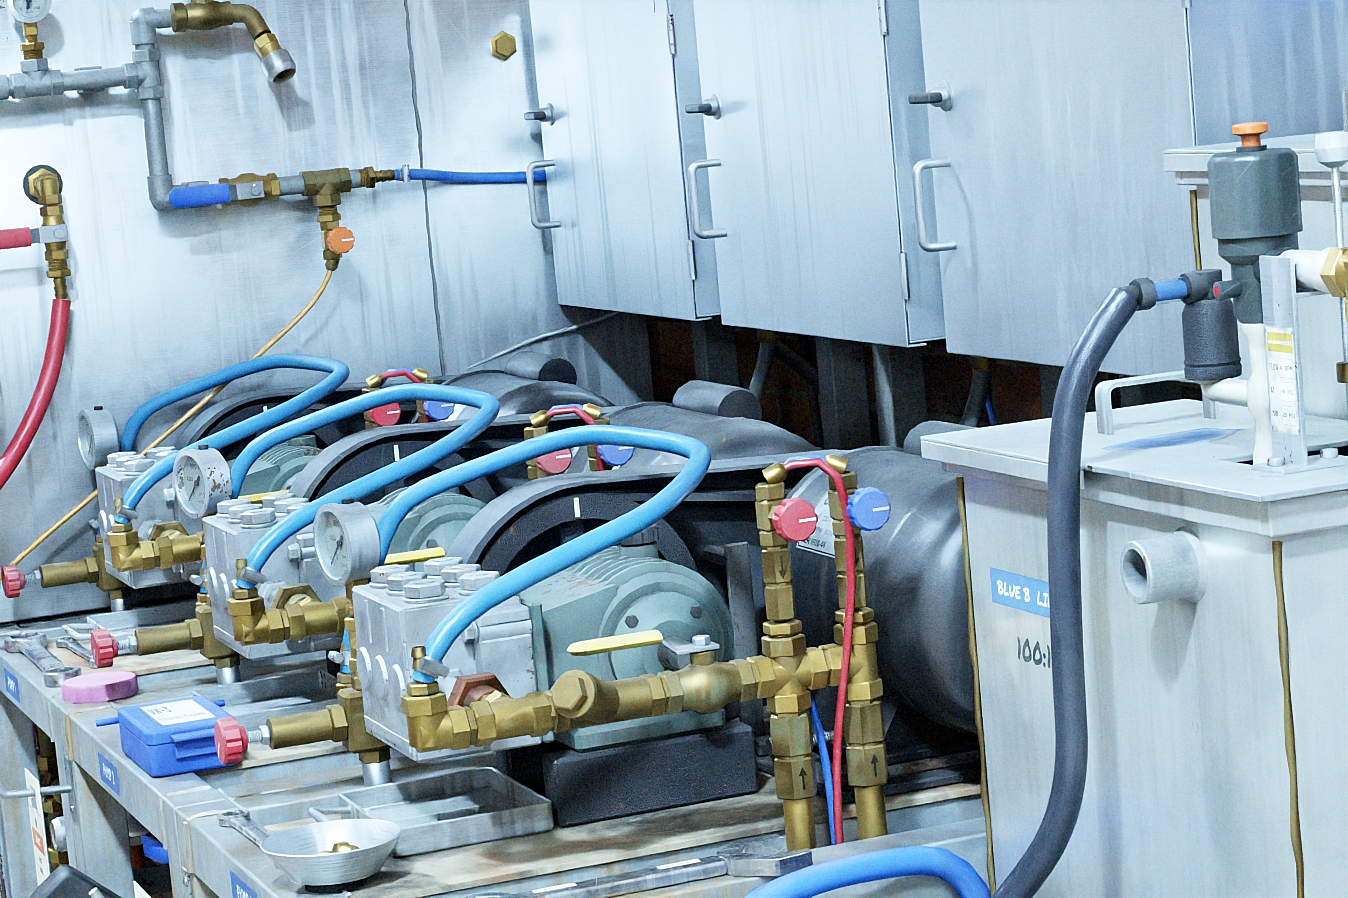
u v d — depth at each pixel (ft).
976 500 7.018
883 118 9.119
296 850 7.420
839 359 10.983
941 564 7.419
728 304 10.422
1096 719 6.618
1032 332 8.424
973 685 7.457
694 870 7.077
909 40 9.103
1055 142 8.167
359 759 8.262
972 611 7.113
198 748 8.686
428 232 11.894
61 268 11.270
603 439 8.205
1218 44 7.540
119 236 11.485
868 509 7.193
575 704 7.004
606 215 11.411
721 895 7.057
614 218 11.336
